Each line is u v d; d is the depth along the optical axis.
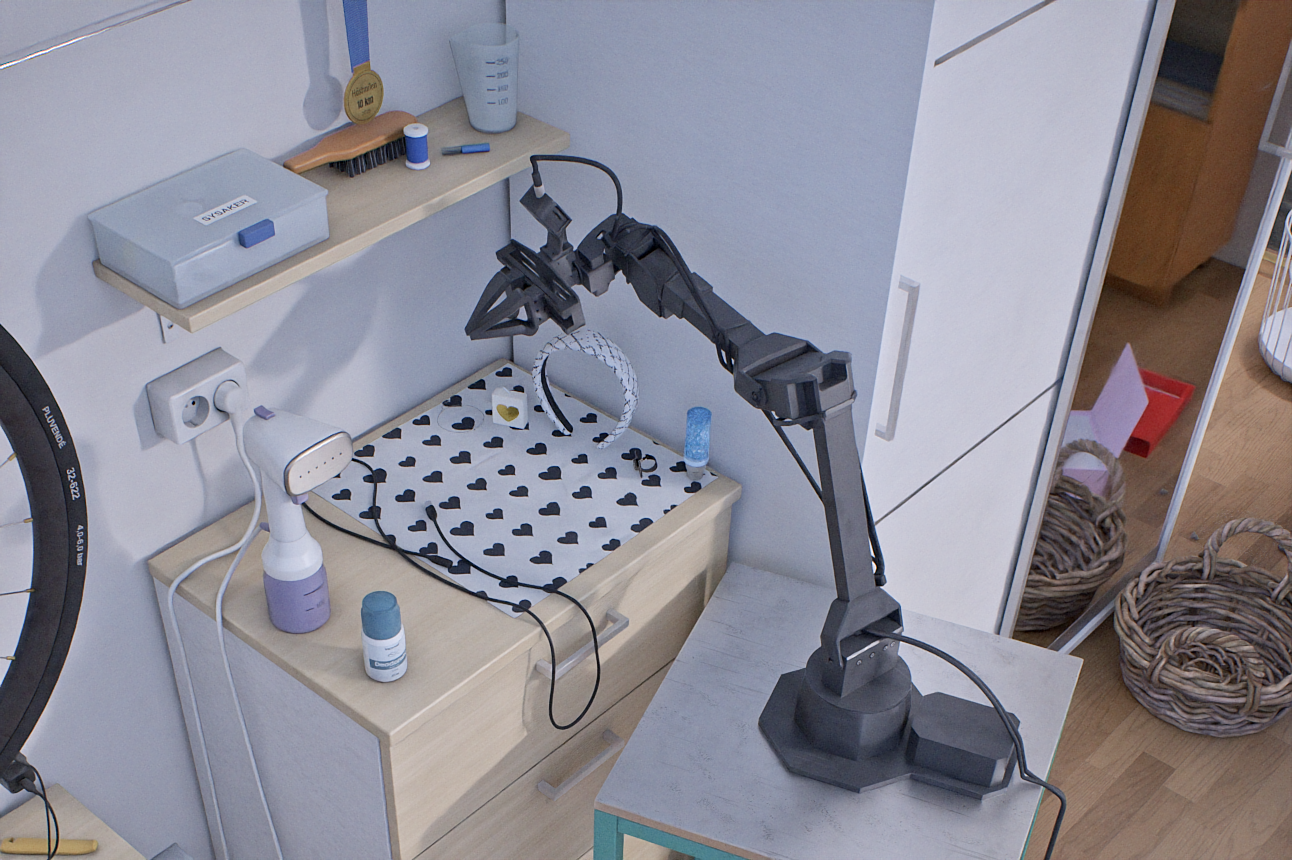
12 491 1.847
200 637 2.046
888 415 2.031
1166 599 3.123
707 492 2.137
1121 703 3.071
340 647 1.922
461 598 1.985
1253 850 2.823
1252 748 2.993
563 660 2.046
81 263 1.769
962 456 2.327
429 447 2.197
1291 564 3.037
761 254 1.951
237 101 1.817
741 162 1.899
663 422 2.224
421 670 1.897
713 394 2.130
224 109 1.810
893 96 1.715
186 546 2.048
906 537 2.321
